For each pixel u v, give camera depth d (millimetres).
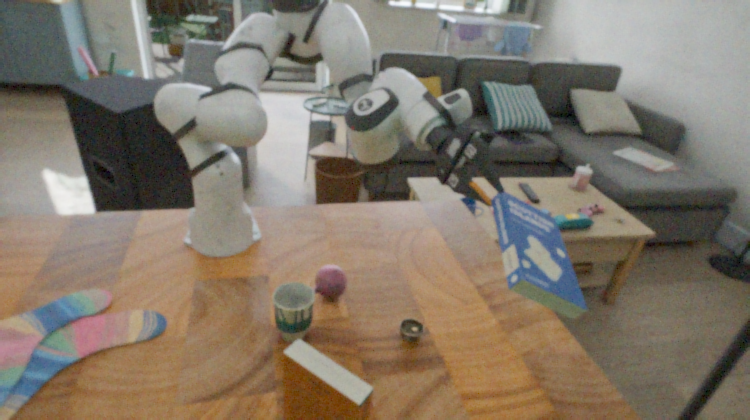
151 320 871
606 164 2630
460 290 1052
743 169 2691
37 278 951
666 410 1680
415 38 4674
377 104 816
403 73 870
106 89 1804
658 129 3047
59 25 3633
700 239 2647
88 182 2003
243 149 2705
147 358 801
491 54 4929
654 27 3289
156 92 1836
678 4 3098
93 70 3675
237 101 907
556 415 781
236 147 2695
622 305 2192
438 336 916
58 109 3698
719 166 2831
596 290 2276
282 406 744
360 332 904
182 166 1995
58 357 778
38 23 3606
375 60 3074
